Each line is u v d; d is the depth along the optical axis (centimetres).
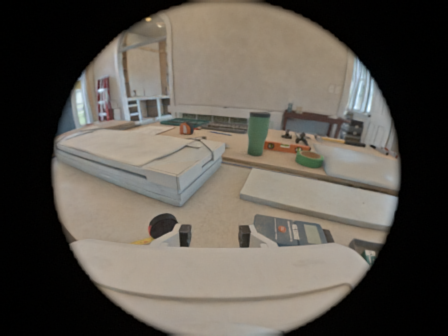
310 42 182.4
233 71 237.1
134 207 35.2
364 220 30.7
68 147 48.3
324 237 25.3
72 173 47.7
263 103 243.1
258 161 58.7
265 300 6.3
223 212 35.4
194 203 37.8
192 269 7.8
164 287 6.5
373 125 248.2
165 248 9.4
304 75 205.1
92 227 28.4
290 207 35.9
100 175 44.8
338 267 7.8
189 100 285.8
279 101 233.3
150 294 6.0
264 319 5.4
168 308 5.7
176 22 227.5
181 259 8.5
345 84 188.2
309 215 35.0
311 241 24.6
